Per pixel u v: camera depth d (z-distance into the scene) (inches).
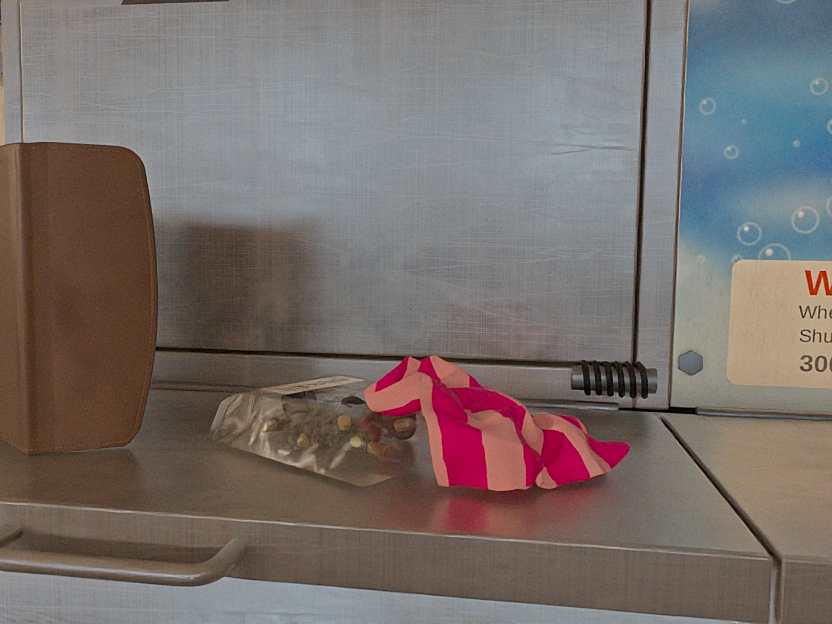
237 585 14.08
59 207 17.25
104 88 26.40
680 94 23.68
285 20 25.23
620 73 23.75
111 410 18.09
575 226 24.35
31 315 17.20
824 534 13.40
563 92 24.06
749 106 23.40
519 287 24.78
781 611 12.40
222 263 26.27
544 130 24.25
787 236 23.54
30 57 26.73
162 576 12.44
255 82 25.56
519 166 24.46
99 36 26.27
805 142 23.24
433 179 24.92
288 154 25.59
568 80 24.01
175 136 26.15
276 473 16.48
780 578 12.42
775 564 12.65
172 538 13.95
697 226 23.93
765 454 18.75
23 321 17.16
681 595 12.61
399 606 13.63
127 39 26.13
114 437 18.17
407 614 13.62
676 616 12.68
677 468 17.39
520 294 24.79
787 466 17.71
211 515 13.84
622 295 24.30
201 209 26.22
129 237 17.93
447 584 13.22
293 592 13.92
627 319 24.34
